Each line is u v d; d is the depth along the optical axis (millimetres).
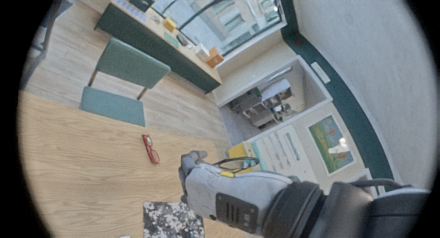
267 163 2421
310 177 2000
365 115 1754
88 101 526
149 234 314
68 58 713
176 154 613
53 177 162
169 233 366
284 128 2422
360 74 1547
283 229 68
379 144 1530
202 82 2654
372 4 653
